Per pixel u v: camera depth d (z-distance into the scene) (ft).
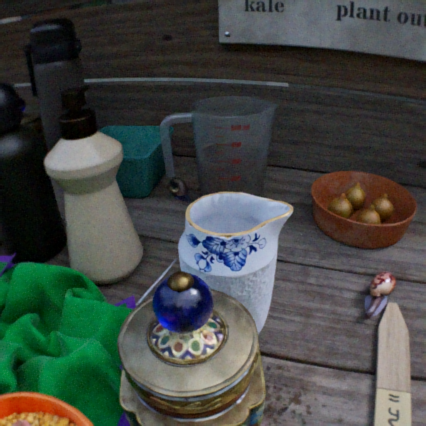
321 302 1.000
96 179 0.897
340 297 1.013
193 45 1.550
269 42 1.400
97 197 0.946
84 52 1.719
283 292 1.041
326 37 1.318
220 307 0.615
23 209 1.042
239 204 0.819
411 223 1.321
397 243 1.218
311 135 1.612
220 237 0.673
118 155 0.927
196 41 1.536
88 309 0.841
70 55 1.426
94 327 0.825
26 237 1.088
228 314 0.600
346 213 1.276
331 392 0.753
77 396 0.682
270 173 1.701
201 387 0.485
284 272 1.116
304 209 1.425
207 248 0.693
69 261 1.077
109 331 0.812
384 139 1.509
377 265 1.123
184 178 1.675
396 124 1.456
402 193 1.331
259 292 0.752
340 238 1.215
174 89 1.694
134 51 1.644
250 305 0.755
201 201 0.792
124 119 1.865
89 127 0.879
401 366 0.771
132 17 1.551
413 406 0.694
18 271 0.862
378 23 1.220
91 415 0.659
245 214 0.832
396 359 0.790
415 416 0.672
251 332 0.571
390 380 0.741
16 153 0.962
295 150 1.675
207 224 0.860
